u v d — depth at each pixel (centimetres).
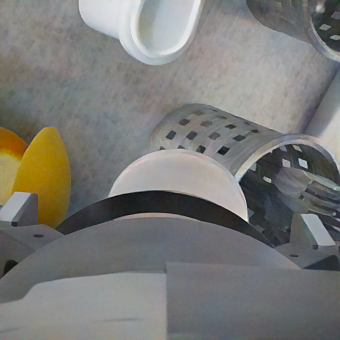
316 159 66.0
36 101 64.4
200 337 5.3
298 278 7.5
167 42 58.8
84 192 69.2
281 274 7.7
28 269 13.1
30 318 6.2
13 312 6.6
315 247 22.8
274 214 62.1
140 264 11.6
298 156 68.1
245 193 66.5
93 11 61.5
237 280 7.2
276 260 13.5
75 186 68.5
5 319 6.4
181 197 23.2
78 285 7.5
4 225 21.9
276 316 5.8
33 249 18.5
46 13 62.6
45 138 60.8
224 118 74.2
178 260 11.8
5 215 23.2
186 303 6.1
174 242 12.6
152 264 11.6
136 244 12.5
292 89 77.8
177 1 58.2
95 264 11.9
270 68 75.6
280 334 5.4
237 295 6.5
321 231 24.2
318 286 7.1
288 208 62.8
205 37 70.9
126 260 11.8
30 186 58.7
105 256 12.1
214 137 74.4
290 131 79.2
